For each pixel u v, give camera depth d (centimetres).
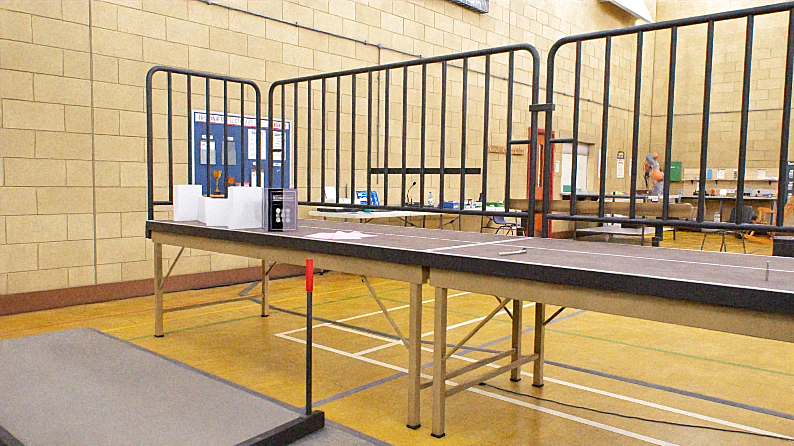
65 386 318.7
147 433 261.7
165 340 412.8
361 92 762.8
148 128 416.4
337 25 726.0
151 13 555.7
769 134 1370.1
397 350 396.7
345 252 290.1
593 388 329.3
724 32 1420.1
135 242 556.9
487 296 589.3
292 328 451.0
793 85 1336.7
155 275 418.4
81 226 520.8
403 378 340.7
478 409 296.1
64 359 365.4
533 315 508.1
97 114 525.1
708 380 346.3
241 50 628.8
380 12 780.3
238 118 628.5
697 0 1454.7
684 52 1478.2
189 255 598.4
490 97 982.6
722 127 1431.1
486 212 355.3
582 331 455.8
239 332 437.0
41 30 489.1
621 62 1374.1
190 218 423.6
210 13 599.9
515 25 1026.5
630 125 1437.2
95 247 530.5
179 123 582.2
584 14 1219.3
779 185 259.5
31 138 488.2
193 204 425.2
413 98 838.9
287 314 497.4
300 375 343.2
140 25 548.6
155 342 407.5
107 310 502.7
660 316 199.0
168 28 568.4
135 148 551.7
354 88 422.3
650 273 205.0
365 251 281.4
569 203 326.7
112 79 532.9
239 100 630.6
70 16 504.6
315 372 349.0
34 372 340.7
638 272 206.9
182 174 587.6
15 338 410.9
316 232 344.1
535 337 329.2
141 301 540.9
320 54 708.8
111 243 540.6
